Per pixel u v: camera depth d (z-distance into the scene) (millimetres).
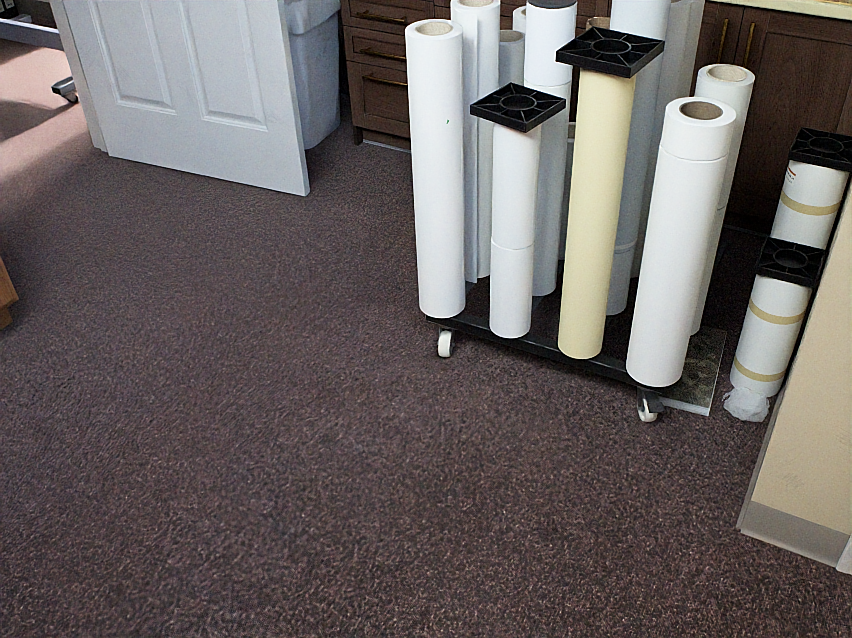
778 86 2403
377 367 2323
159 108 3068
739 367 2170
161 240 2858
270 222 2923
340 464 2054
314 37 3098
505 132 1810
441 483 1998
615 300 2199
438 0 2767
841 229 1362
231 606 1759
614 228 1877
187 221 2947
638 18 1727
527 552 1839
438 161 1945
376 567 1822
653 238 1788
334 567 1826
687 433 2095
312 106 3231
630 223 2051
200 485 2016
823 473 1667
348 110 3599
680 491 1955
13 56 4238
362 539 1881
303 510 1949
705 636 1670
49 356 2405
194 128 3046
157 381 2308
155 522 1935
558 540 1861
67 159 3342
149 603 1770
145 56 2936
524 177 1873
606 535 1867
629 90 1663
